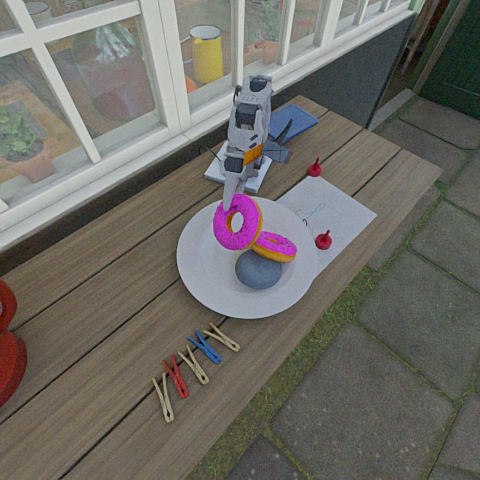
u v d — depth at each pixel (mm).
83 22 516
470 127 2271
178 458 447
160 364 521
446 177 1950
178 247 610
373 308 1423
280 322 568
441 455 1103
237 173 487
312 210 728
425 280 1516
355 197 757
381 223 711
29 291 593
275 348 540
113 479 432
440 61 2242
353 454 1099
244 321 568
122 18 557
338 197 755
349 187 776
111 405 484
